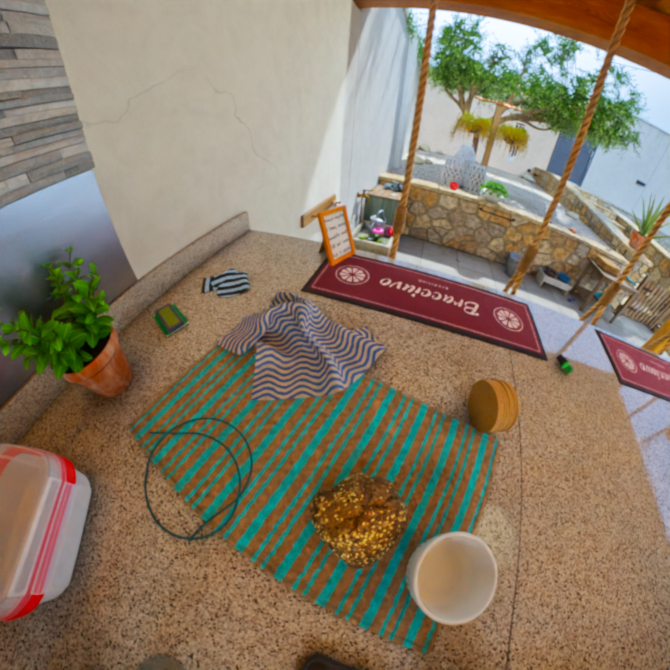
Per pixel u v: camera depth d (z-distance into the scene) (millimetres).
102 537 183
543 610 146
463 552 209
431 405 380
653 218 1519
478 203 2404
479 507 257
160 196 461
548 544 205
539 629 131
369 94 1481
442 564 205
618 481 246
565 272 2421
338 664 127
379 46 1288
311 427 343
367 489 260
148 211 446
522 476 285
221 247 711
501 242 2585
